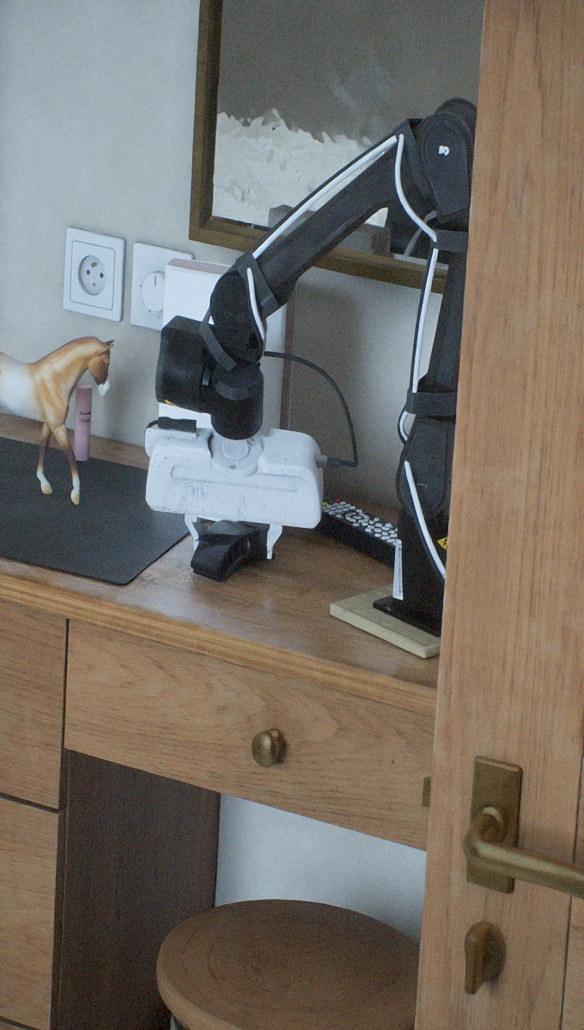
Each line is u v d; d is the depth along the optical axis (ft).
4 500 11.981
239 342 11.051
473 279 6.874
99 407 12.804
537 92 6.735
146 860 12.263
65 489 12.155
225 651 10.968
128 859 12.097
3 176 12.792
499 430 6.914
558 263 6.786
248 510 11.396
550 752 7.005
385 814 10.896
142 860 12.226
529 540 6.932
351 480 12.394
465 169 10.694
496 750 7.059
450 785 7.122
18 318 12.884
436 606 11.046
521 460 6.905
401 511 11.120
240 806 12.872
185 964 11.311
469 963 7.074
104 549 11.591
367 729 10.865
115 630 11.140
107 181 12.599
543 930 7.092
